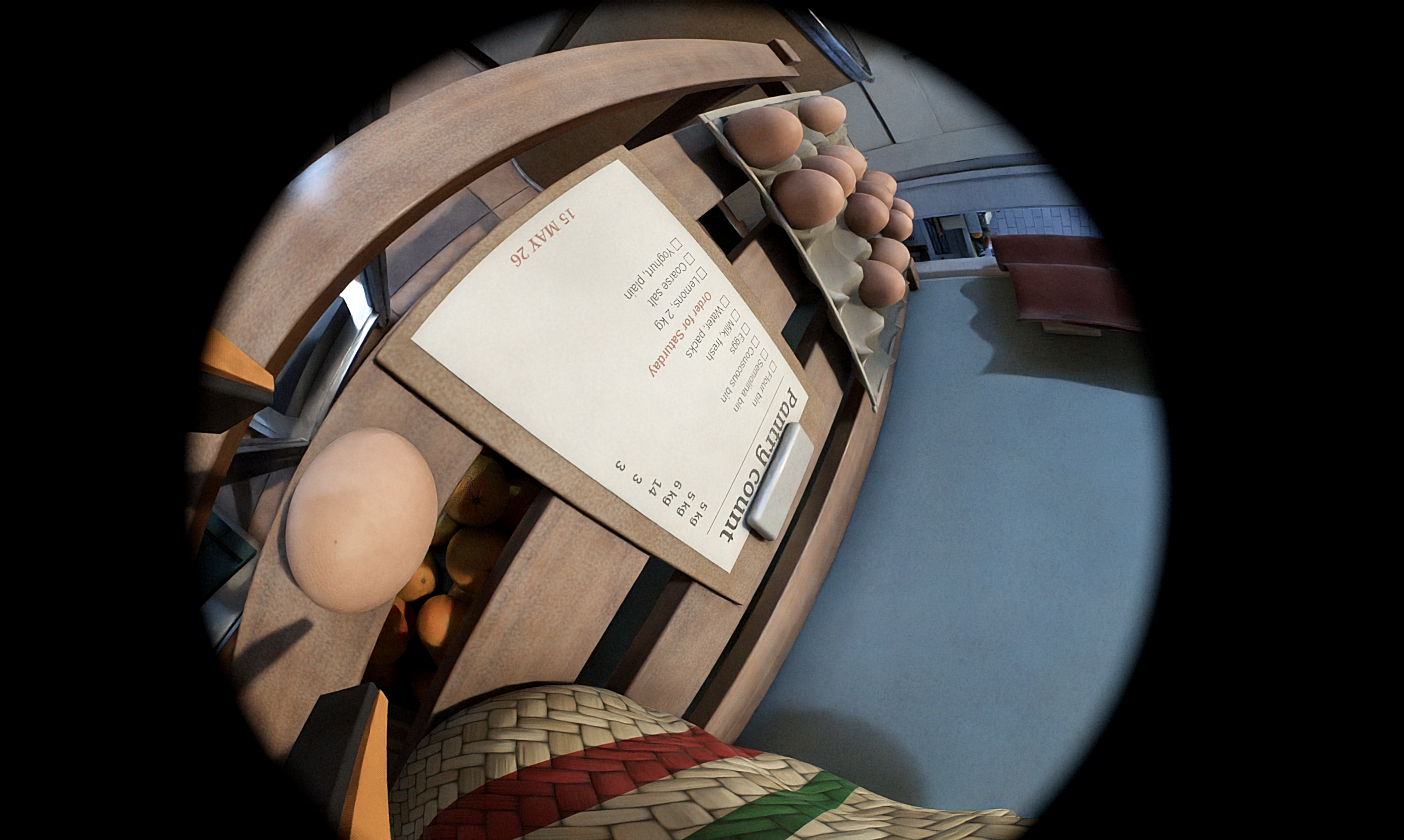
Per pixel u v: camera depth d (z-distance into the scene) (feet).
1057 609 0.476
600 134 1.920
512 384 0.383
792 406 0.724
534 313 0.384
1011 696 0.458
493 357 0.363
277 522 0.220
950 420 0.956
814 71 1.089
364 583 0.181
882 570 0.875
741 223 4.503
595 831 0.184
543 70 0.282
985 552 0.693
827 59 0.947
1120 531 0.408
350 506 0.178
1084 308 0.546
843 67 0.988
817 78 1.164
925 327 1.223
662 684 0.607
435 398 0.329
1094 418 0.561
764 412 0.667
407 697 1.156
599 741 0.323
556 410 0.422
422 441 0.336
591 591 0.497
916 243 4.678
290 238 0.167
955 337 1.091
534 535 0.437
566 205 0.375
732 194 4.030
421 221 2.061
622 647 1.277
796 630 0.891
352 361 1.728
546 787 0.238
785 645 0.867
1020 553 0.618
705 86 0.511
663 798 0.227
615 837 0.175
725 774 0.276
